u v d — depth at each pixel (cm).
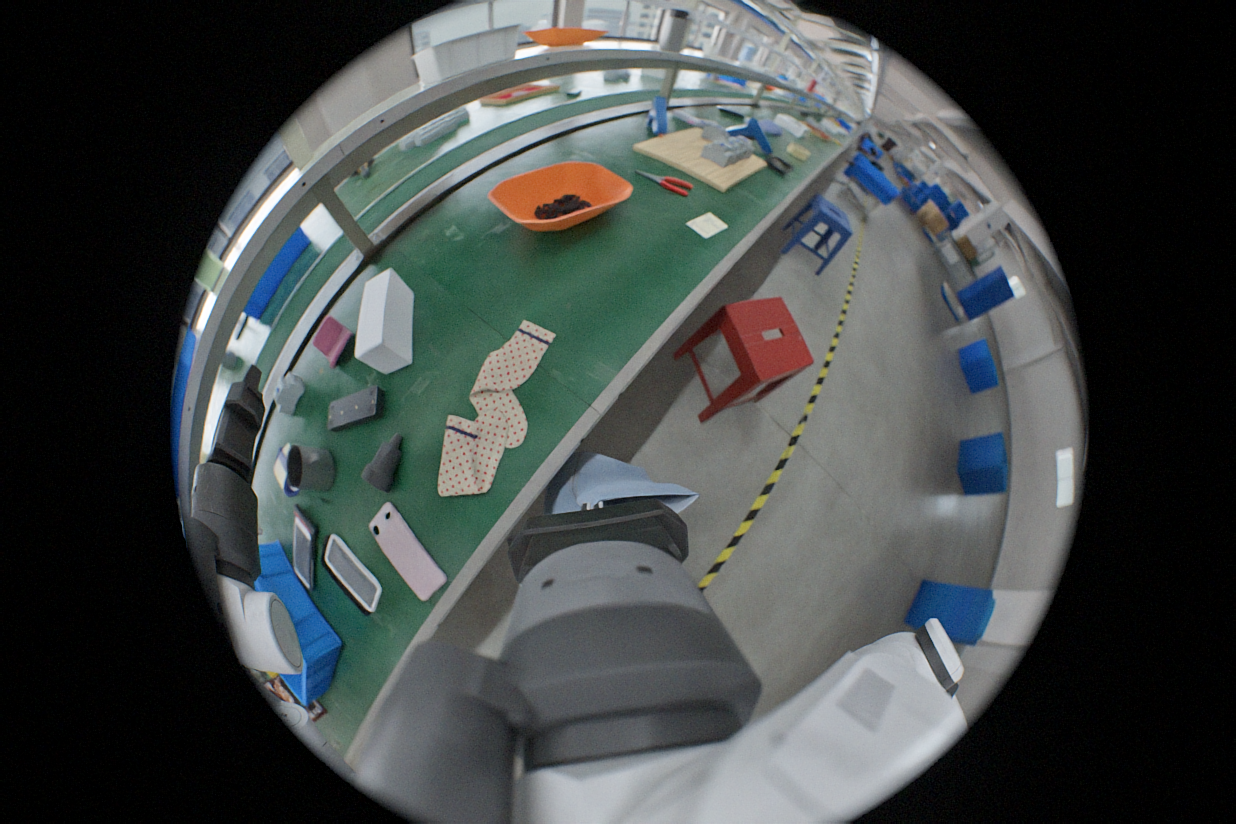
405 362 35.9
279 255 26.1
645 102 66.1
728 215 52.4
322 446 31.7
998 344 330.4
